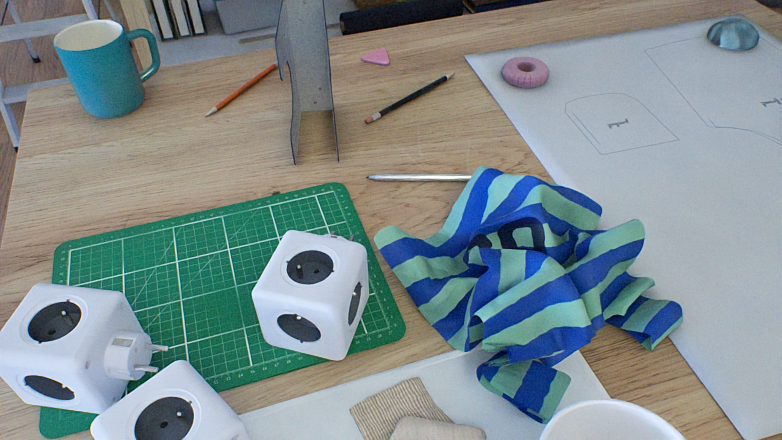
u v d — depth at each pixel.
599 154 0.681
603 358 0.492
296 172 0.668
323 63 0.706
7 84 2.524
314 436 0.446
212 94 0.784
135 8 1.997
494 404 0.462
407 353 0.498
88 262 0.573
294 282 0.456
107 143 0.712
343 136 0.714
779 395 0.464
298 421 0.455
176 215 0.621
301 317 0.464
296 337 0.485
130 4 1.983
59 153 0.699
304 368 0.490
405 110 0.750
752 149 0.683
